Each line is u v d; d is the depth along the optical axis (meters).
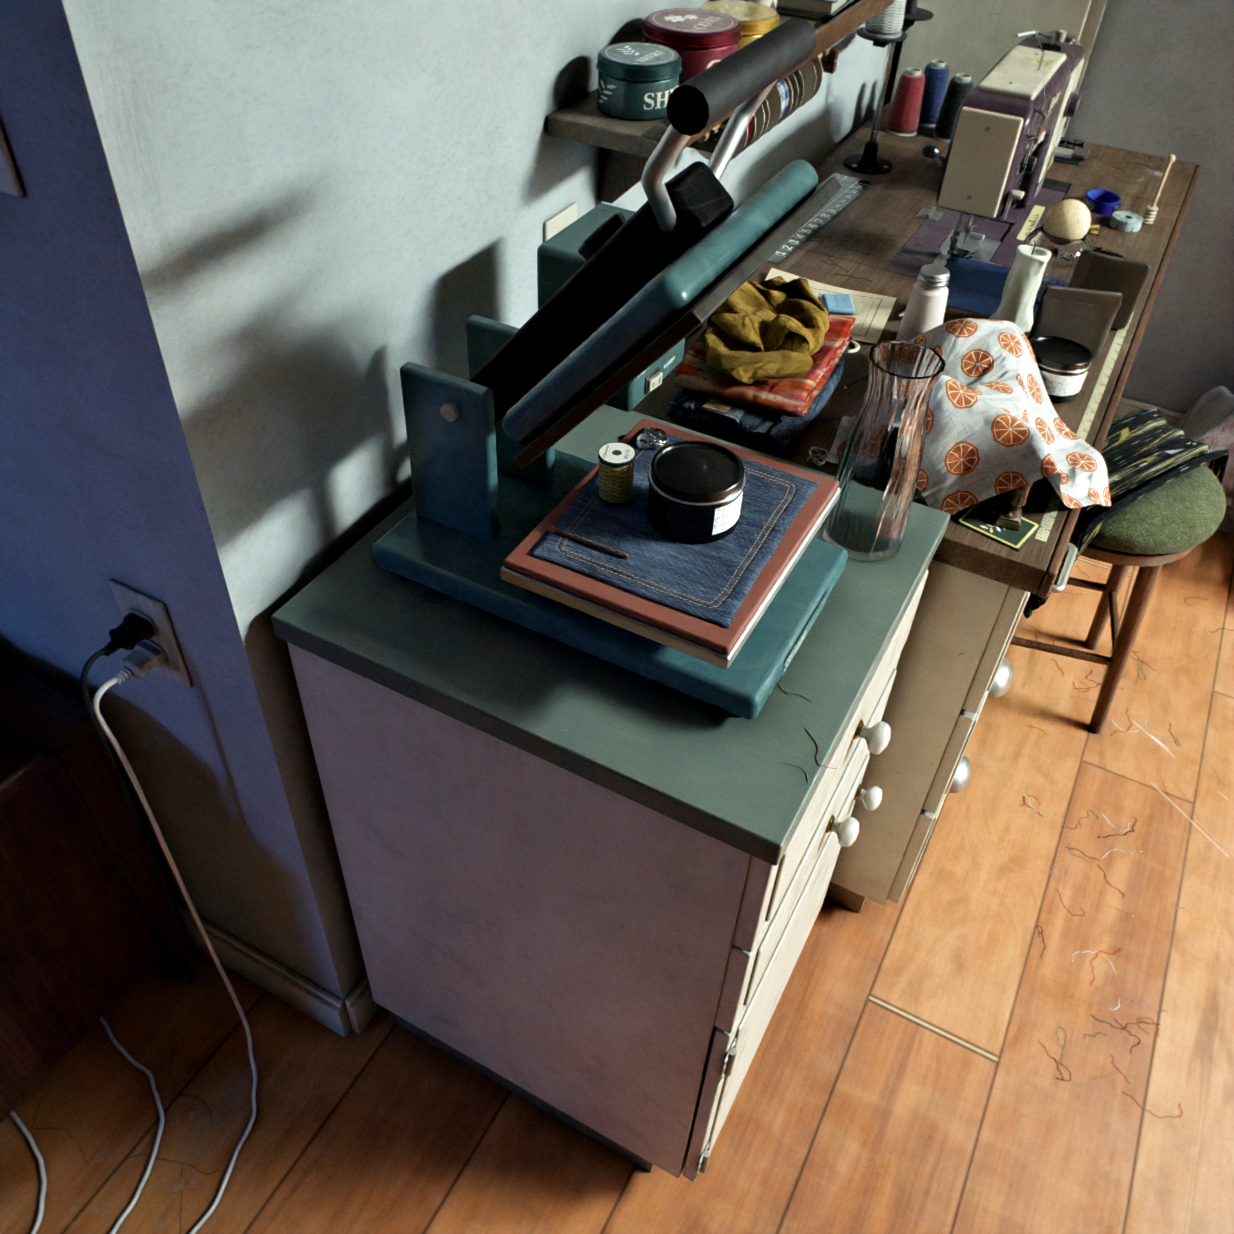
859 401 1.343
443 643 0.943
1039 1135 1.430
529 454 0.786
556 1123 1.418
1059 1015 1.556
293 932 1.376
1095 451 1.277
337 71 0.827
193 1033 1.489
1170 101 2.259
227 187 0.771
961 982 1.589
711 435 1.274
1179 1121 1.450
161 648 1.050
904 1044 1.515
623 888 0.962
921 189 1.868
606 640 0.899
